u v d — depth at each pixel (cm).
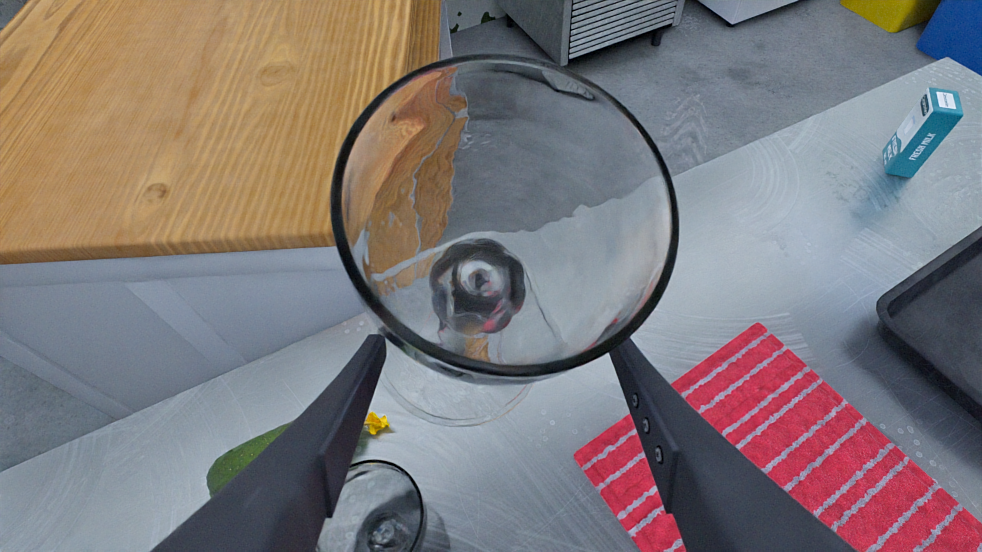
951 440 51.6
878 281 62.1
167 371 85.6
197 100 70.1
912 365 56.1
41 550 49.1
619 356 13.6
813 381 55.1
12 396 144.8
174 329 74.0
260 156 63.4
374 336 14.5
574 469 51.4
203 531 7.6
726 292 62.0
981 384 54.3
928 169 71.9
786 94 204.4
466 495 50.4
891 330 54.2
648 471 50.6
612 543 47.6
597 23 196.5
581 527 48.4
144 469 52.9
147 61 75.6
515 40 231.9
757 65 215.3
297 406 56.1
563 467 51.5
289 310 72.0
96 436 55.1
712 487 8.4
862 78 208.1
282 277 65.6
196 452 53.7
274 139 65.1
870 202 69.0
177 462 53.2
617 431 52.9
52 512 50.9
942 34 206.9
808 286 62.1
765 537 7.4
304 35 77.9
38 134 67.3
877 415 53.2
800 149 74.9
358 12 80.9
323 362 58.9
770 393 54.5
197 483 52.0
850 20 230.8
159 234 57.0
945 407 53.4
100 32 80.5
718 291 62.2
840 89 204.8
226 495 8.3
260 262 62.2
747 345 57.7
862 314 59.7
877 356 56.8
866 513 47.8
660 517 48.3
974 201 68.4
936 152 73.6
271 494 8.3
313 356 59.4
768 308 60.6
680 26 233.1
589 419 54.1
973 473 49.8
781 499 8.1
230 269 63.1
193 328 73.9
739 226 67.5
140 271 62.7
